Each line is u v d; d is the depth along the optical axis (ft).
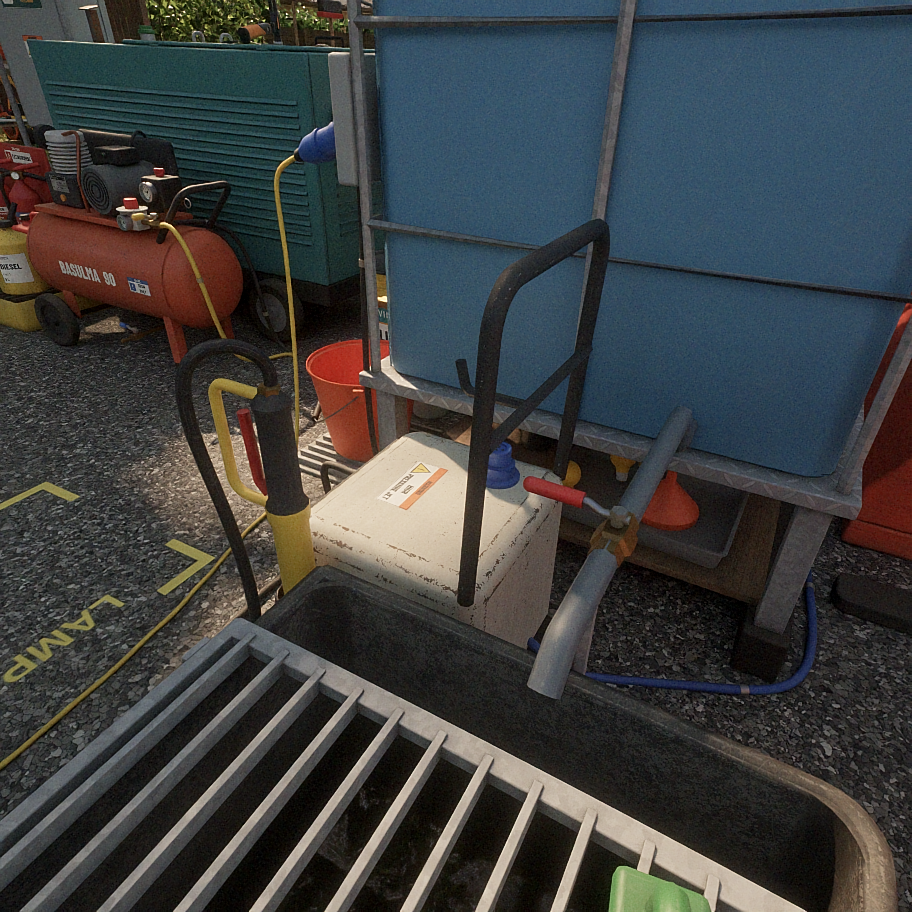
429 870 1.498
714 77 2.723
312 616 2.435
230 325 8.026
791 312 2.992
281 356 7.945
